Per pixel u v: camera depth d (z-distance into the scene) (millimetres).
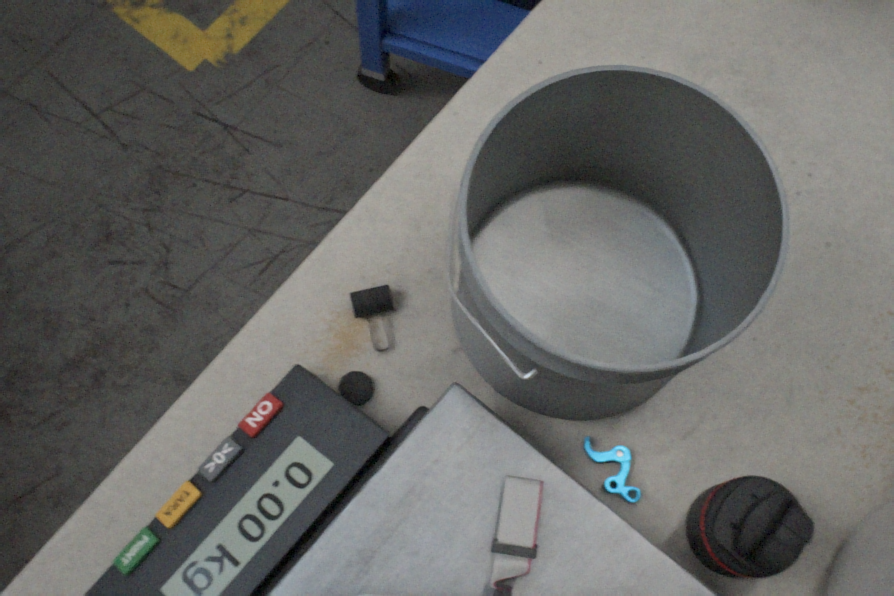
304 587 725
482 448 754
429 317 849
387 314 849
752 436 830
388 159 1852
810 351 850
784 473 823
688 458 824
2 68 1879
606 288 843
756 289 669
